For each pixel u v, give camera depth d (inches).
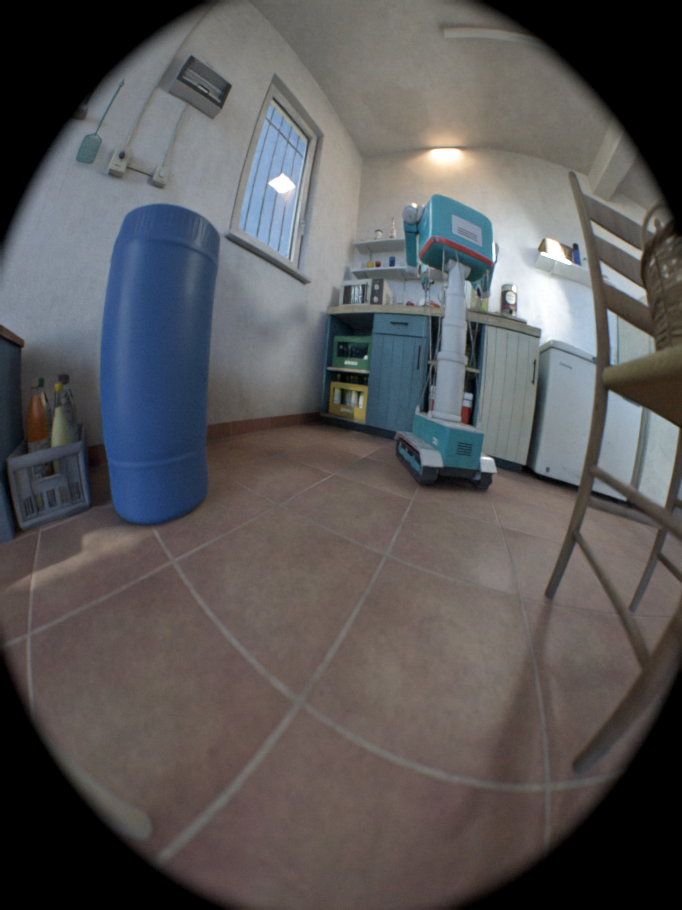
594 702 4.50
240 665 9.61
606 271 37.41
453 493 37.10
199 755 4.82
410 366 66.23
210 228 16.54
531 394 49.57
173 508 18.95
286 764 5.76
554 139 26.73
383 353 69.73
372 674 10.44
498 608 14.33
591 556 9.02
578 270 41.62
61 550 9.08
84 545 11.25
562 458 45.56
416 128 55.57
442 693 9.09
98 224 14.50
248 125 30.61
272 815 3.69
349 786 5.21
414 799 4.50
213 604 12.71
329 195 66.45
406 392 67.94
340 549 21.09
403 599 15.93
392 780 5.39
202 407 21.94
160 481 17.60
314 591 15.94
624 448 32.89
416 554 21.31
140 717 4.74
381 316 68.24
